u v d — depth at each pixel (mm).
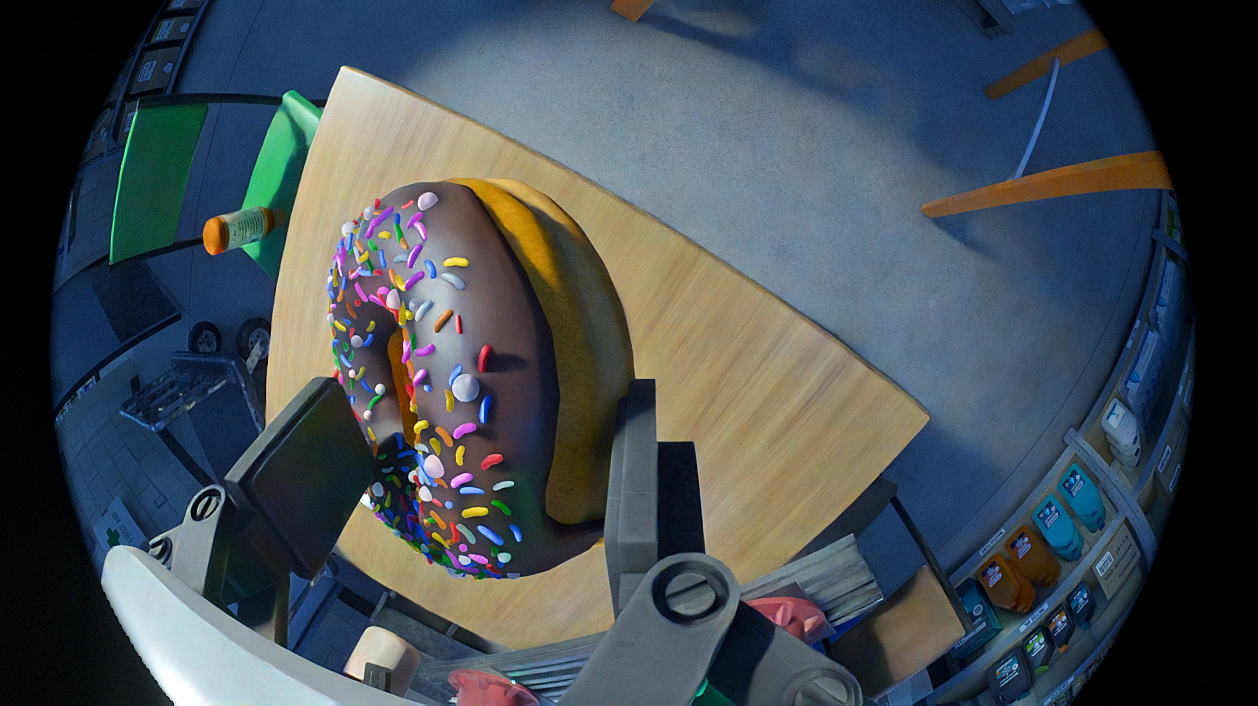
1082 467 1139
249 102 529
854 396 439
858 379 431
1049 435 1224
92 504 809
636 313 426
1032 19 636
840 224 1053
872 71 879
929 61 831
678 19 892
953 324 1115
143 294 1214
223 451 1274
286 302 459
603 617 625
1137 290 902
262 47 921
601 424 74
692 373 445
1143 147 595
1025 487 1333
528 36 935
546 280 71
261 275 1266
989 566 1322
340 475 87
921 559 1511
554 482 70
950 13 746
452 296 65
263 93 996
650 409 75
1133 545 532
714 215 1083
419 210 76
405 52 958
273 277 762
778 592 506
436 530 75
